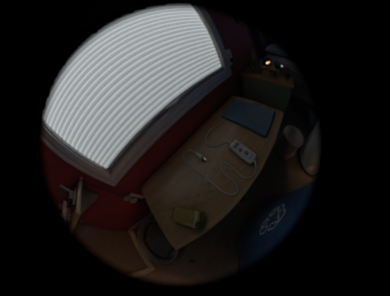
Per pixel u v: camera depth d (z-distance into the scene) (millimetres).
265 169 594
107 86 232
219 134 470
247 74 475
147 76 297
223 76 471
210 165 404
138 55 230
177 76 361
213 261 342
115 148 361
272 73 366
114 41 144
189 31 242
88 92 197
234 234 438
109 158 360
